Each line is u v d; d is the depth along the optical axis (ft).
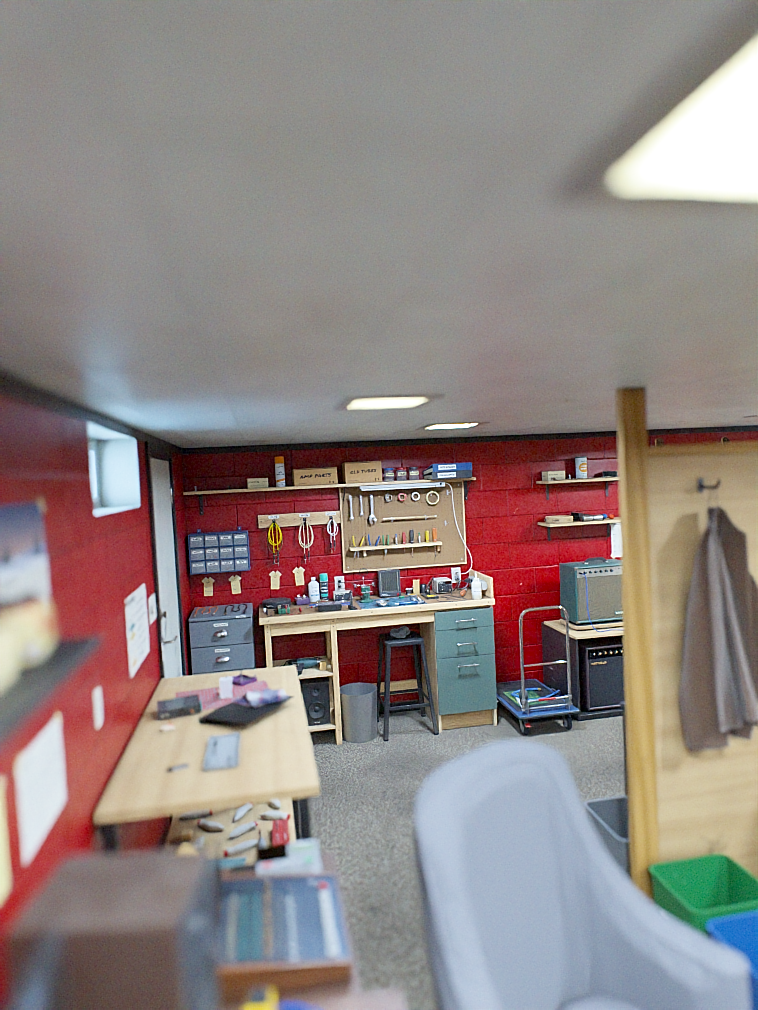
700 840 7.599
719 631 7.026
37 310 2.988
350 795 11.884
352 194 1.921
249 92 1.393
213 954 3.437
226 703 8.864
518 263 2.647
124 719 7.612
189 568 14.937
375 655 15.789
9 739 2.330
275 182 1.819
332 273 2.662
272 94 1.405
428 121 1.543
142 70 1.302
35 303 2.875
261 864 5.806
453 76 1.372
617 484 16.727
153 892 3.123
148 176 1.748
